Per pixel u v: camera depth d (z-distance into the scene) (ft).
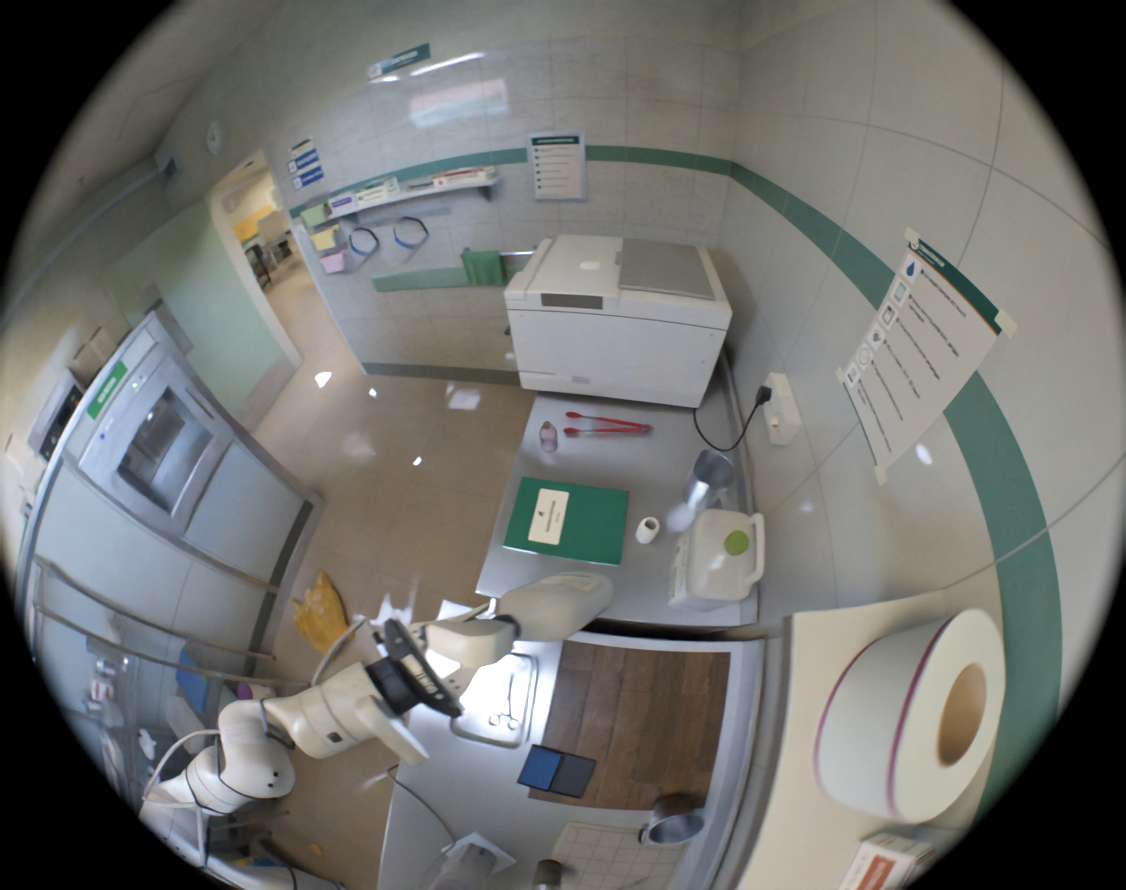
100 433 1.086
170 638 1.729
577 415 3.433
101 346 2.477
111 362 1.262
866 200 1.007
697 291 2.531
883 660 0.398
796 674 0.548
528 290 2.687
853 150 0.949
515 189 4.177
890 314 1.020
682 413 3.449
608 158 3.588
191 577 2.507
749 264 2.995
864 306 1.230
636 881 0.658
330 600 4.452
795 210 1.849
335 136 3.299
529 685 1.876
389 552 5.343
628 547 2.598
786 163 1.802
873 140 0.748
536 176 3.956
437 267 5.507
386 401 7.763
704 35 1.773
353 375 8.549
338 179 4.009
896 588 0.798
